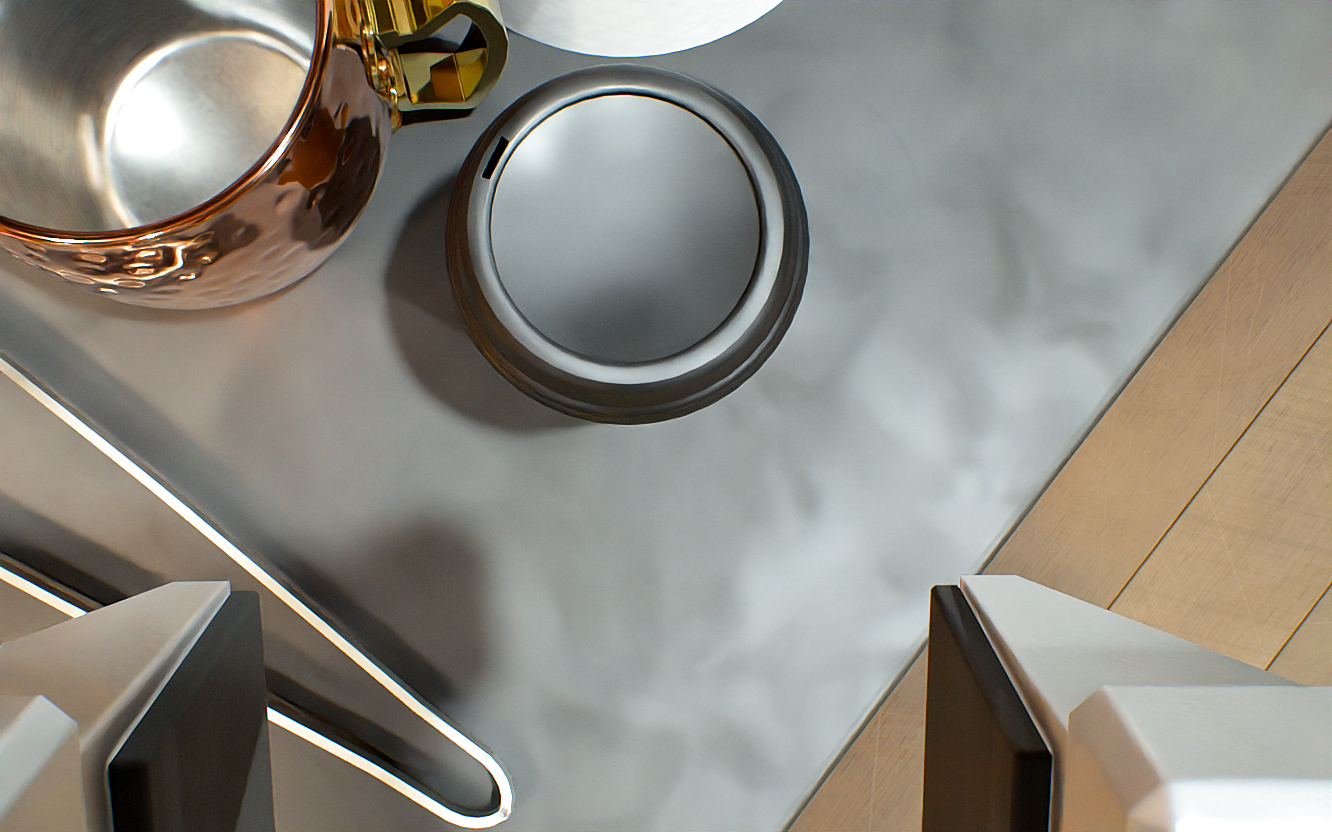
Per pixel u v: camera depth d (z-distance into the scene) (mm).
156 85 377
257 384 372
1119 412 1281
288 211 297
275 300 374
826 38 381
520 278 267
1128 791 66
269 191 288
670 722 365
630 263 269
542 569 368
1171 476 1277
